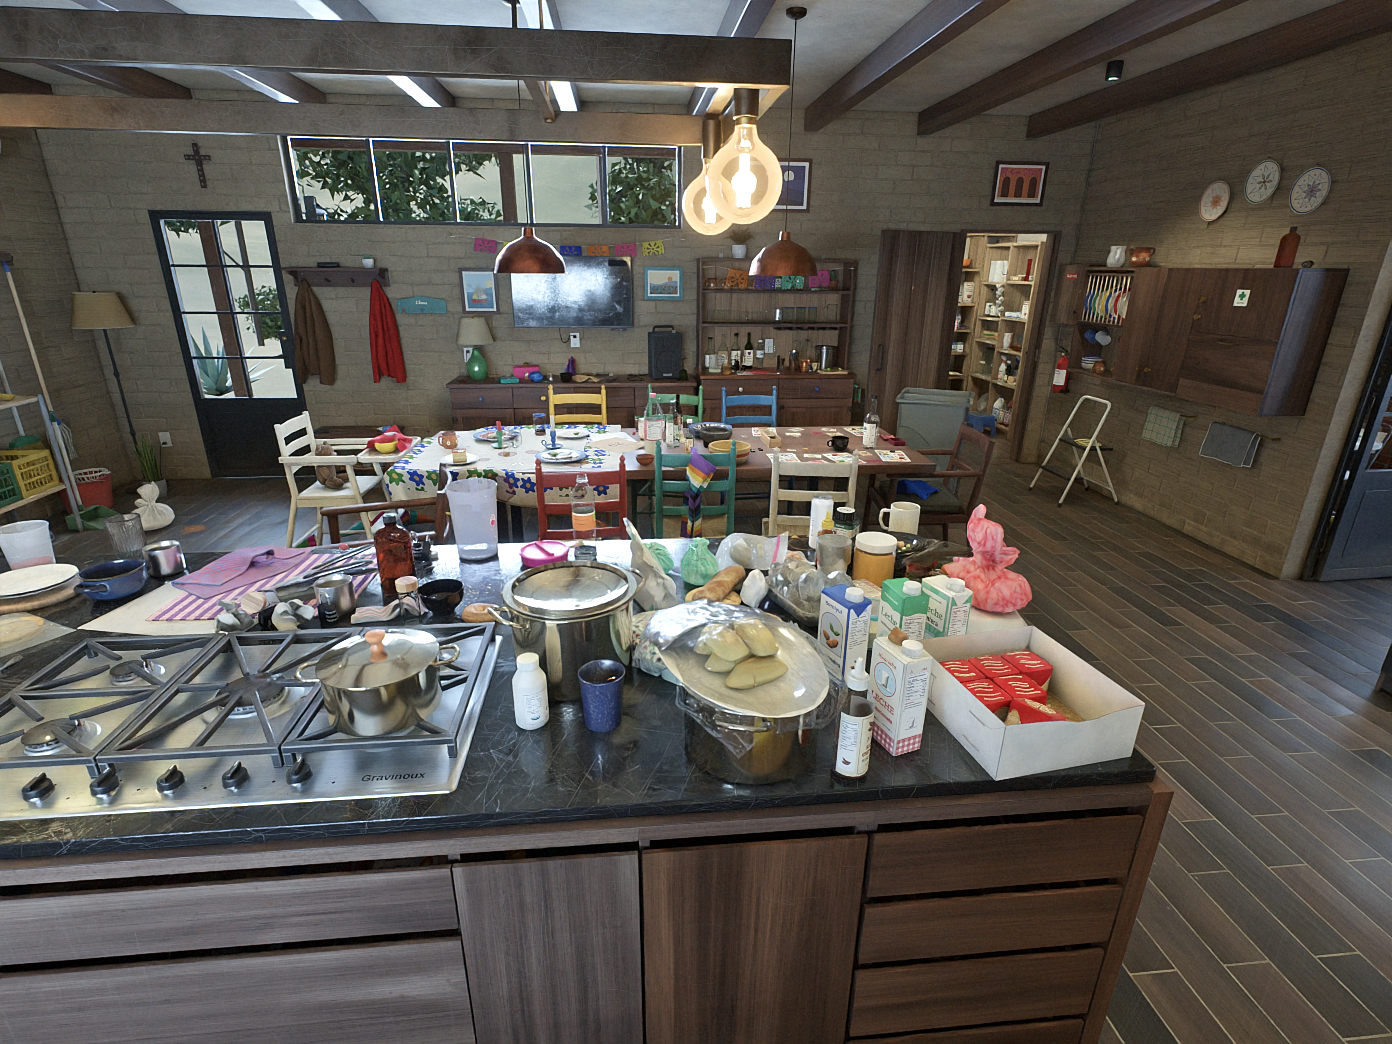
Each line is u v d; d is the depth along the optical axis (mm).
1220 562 4456
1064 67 3727
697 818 1145
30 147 4959
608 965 1228
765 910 1221
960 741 1290
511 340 5826
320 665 1233
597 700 1283
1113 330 5572
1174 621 3701
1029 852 1237
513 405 5576
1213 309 4286
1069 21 3485
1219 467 4633
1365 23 3089
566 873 1147
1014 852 1233
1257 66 3637
